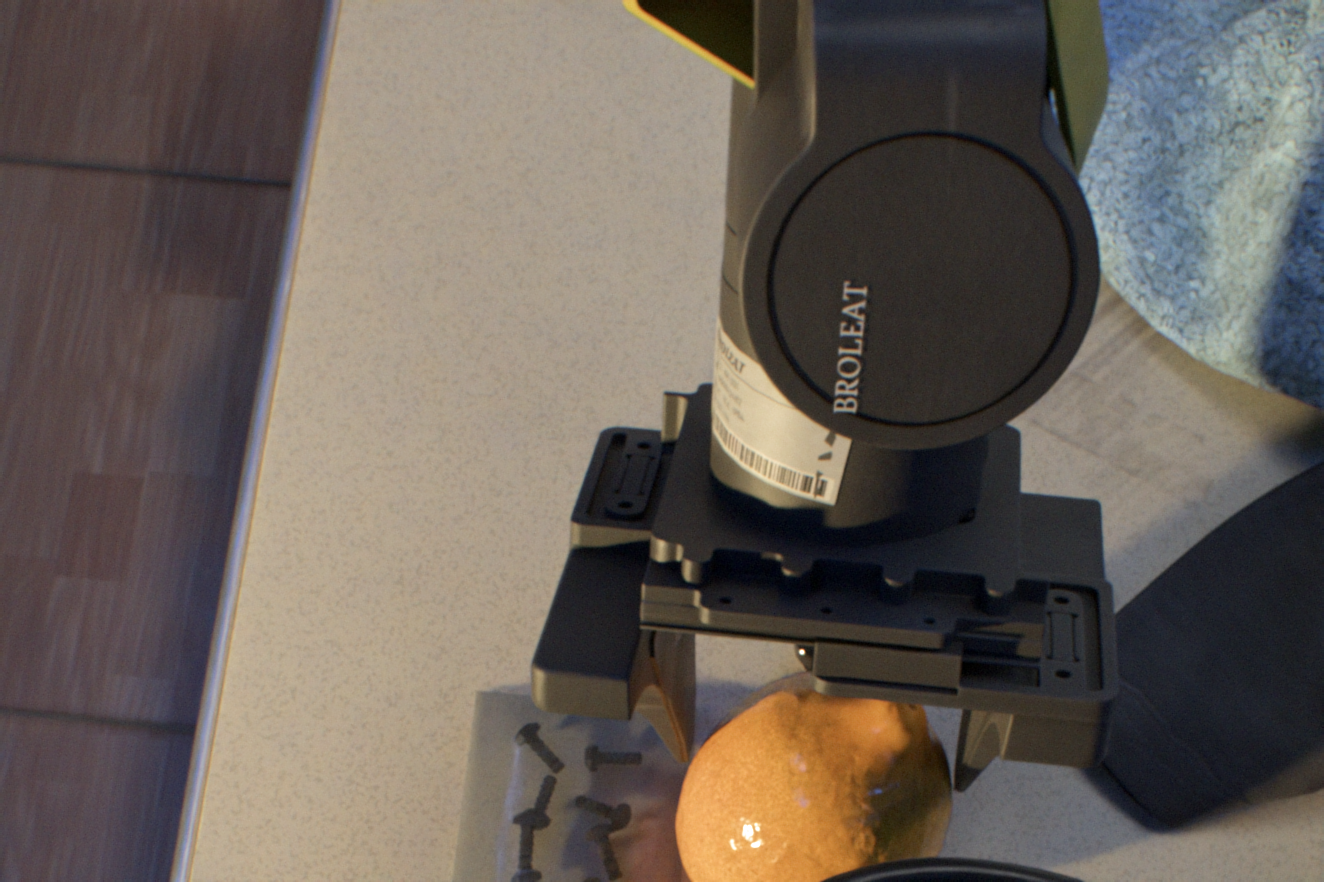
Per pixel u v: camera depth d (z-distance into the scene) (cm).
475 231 66.1
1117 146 64.2
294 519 63.6
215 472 152.0
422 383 64.7
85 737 146.8
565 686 46.4
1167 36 66.7
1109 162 64.2
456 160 66.7
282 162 158.6
